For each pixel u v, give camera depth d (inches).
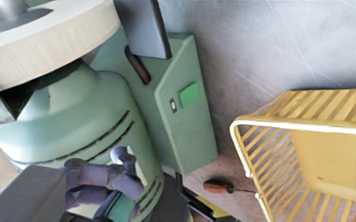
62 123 9.40
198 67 12.71
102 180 5.30
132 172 5.90
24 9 9.22
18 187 3.03
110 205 4.74
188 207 15.24
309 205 13.42
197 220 15.45
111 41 15.29
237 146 9.24
